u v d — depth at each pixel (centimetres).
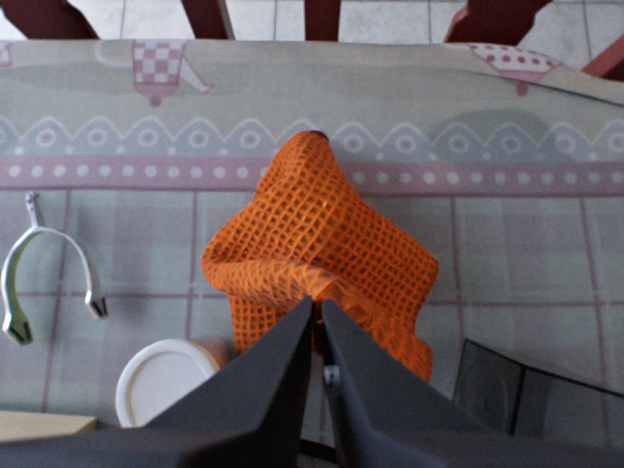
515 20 32.7
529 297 28.0
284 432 5.9
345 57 30.9
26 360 27.7
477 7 31.5
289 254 22.3
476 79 30.7
